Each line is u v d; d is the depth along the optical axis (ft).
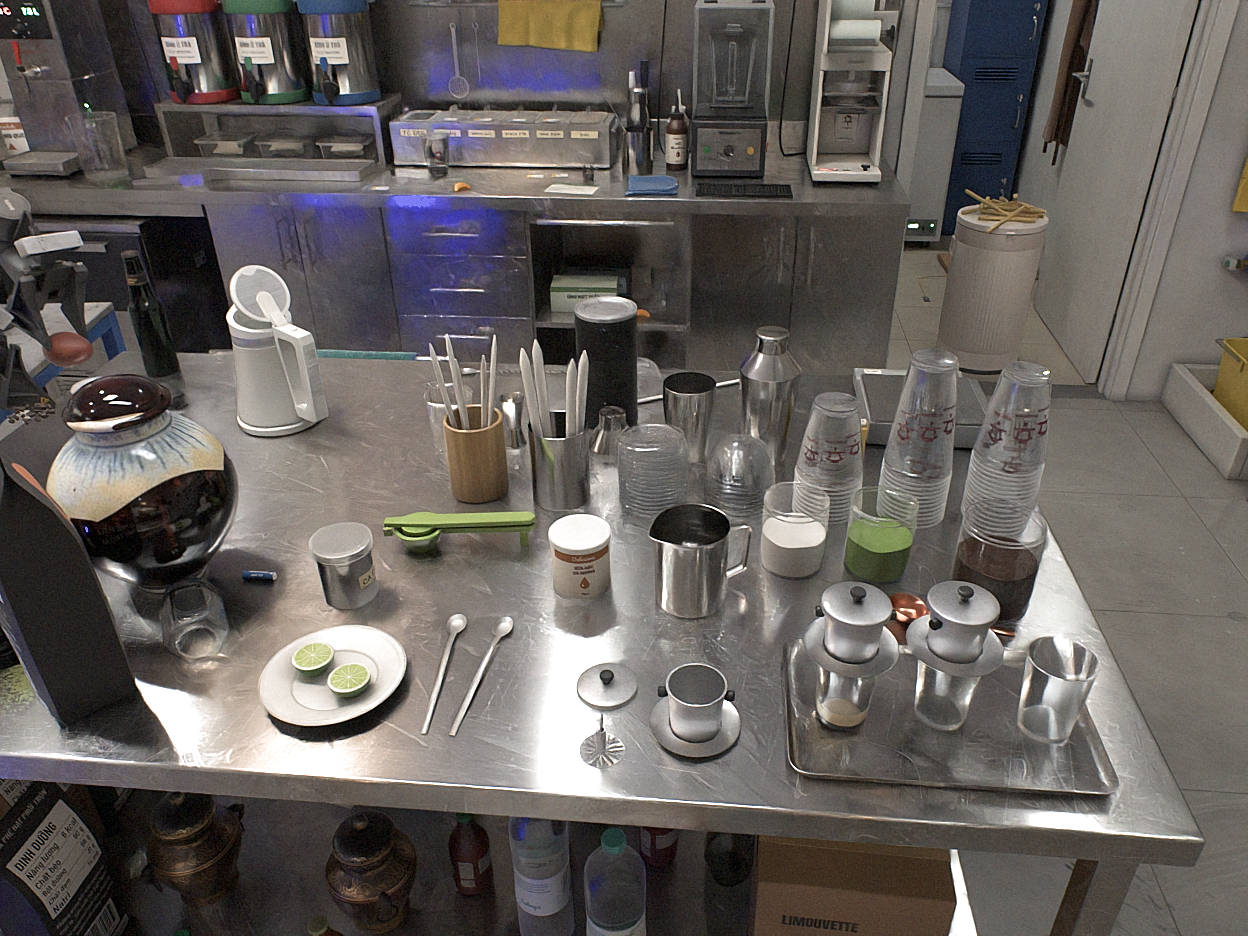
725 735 3.225
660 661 3.574
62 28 9.632
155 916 4.980
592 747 3.209
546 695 3.426
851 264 9.202
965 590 3.031
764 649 3.627
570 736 3.256
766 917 4.104
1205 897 5.891
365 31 9.621
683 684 3.293
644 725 3.297
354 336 10.120
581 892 5.080
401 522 4.138
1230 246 10.681
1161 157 10.481
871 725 3.275
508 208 9.108
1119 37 11.569
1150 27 10.681
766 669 3.532
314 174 9.586
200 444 3.757
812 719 3.301
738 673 3.515
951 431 4.129
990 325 12.085
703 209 8.933
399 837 4.892
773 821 3.011
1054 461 10.478
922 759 3.143
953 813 2.968
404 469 4.808
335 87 9.661
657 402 5.430
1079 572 8.746
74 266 5.028
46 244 4.806
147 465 3.568
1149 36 10.696
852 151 9.865
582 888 5.100
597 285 9.988
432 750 3.207
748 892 5.071
